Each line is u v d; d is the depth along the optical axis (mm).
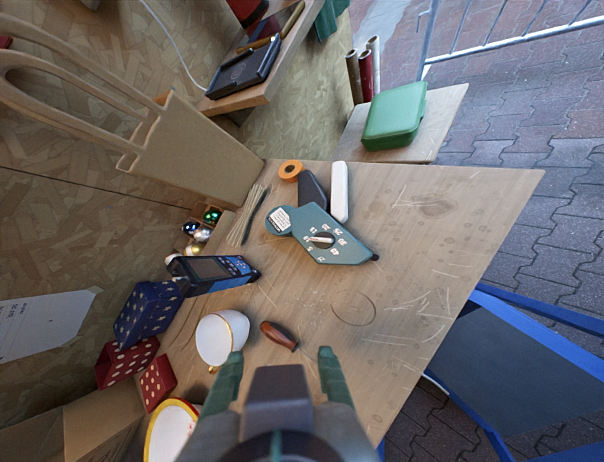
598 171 670
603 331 236
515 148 809
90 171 297
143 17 267
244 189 371
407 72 1192
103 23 243
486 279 748
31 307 315
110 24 248
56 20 218
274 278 294
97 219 331
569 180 701
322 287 248
